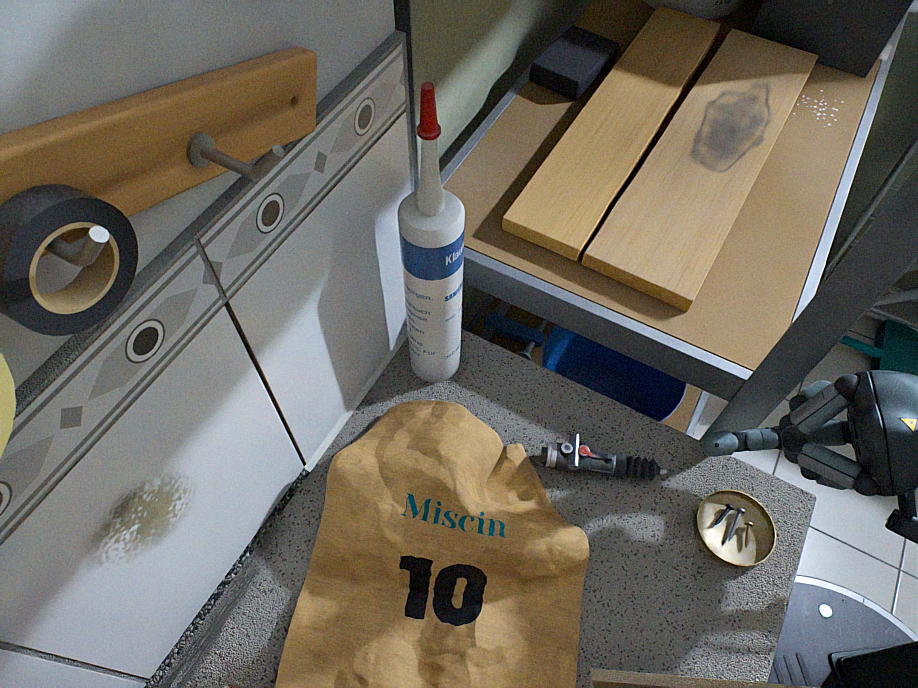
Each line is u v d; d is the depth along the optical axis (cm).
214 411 41.5
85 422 31.6
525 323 108.1
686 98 74.1
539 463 59.6
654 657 51.0
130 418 34.5
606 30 84.3
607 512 57.2
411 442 55.6
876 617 112.1
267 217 37.7
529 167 70.5
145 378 34.2
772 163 71.1
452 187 68.8
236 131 31.4
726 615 52.7
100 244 21.2
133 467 36.5
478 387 63.9
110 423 33.4
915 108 145.4
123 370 32.4
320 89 38.4
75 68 24.4
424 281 50.6
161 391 35.8
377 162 46.5
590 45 78.1
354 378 60.3
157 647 48.4
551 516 56.1
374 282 55.0
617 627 52.2
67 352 29.3
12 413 23.2
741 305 60.7
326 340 51.6
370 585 53.5
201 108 28.8
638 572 54.5
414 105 51.5
